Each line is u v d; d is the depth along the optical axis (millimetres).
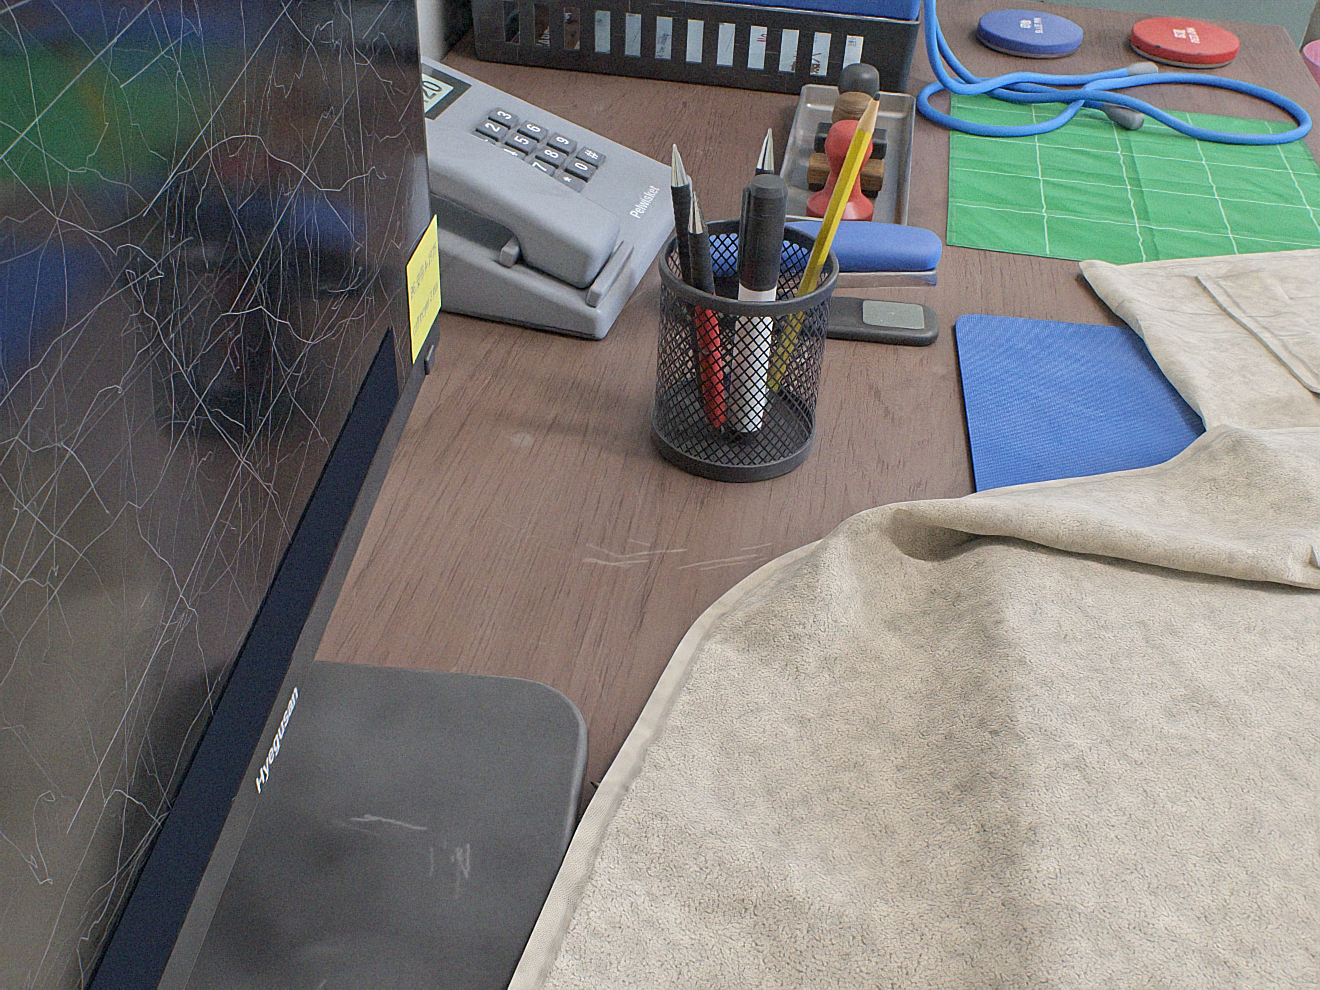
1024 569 543
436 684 499
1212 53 1085
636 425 660
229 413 312
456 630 541
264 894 424
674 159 585
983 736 479
